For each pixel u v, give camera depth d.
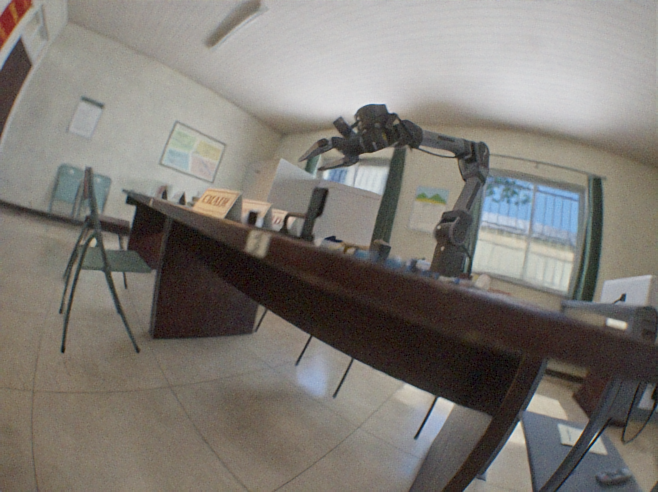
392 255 3.236
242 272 1.180
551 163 2.090
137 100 2.627
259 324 1.662
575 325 0.102
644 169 1.127
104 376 0.594
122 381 0.634
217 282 1.321
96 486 0.191
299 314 0.924
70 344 0.608
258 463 0.558
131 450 0.379
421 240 3.034
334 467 0.618
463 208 0.603
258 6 1.655
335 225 1.086
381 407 1.088
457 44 1.589
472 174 0.624
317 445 0.723
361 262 0.213
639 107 0.693
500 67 1.597
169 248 1.052
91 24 1.342
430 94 2.528
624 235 1.381
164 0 1.384
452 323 0.158
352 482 0.554
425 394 1.296
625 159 1.346
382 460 0.684
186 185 3.781
